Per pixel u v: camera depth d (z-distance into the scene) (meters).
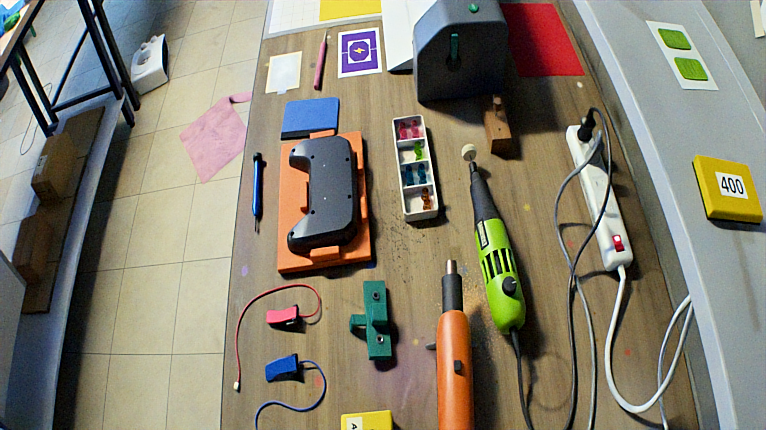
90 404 1.340
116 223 1.719
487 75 0.724
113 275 1.597
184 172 1.817
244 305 0.605
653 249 0.602
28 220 1.398
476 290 0.596
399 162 0.699
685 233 0.267
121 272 1.602
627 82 0.337
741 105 0.325
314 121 0.749
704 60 0.354
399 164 0.697
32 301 1.346
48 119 2.146
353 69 0.808
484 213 0.600
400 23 0.835
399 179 0.675
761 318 0.228
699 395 0.481
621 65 0.347
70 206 1.553
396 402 0.534
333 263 0.618
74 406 1.333
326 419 0.528
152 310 1.518
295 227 0.622
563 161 0.687
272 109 0.777
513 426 0.508
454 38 0.662
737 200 0.264
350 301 0.600
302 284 0.613
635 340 0.541
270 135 0.748
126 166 1.870
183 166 1.833
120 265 1.617
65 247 1.479
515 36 0.835
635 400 0.502
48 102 1.899
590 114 0.638
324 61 0.827
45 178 1.480
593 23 0.382
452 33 0.665
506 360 0.548
